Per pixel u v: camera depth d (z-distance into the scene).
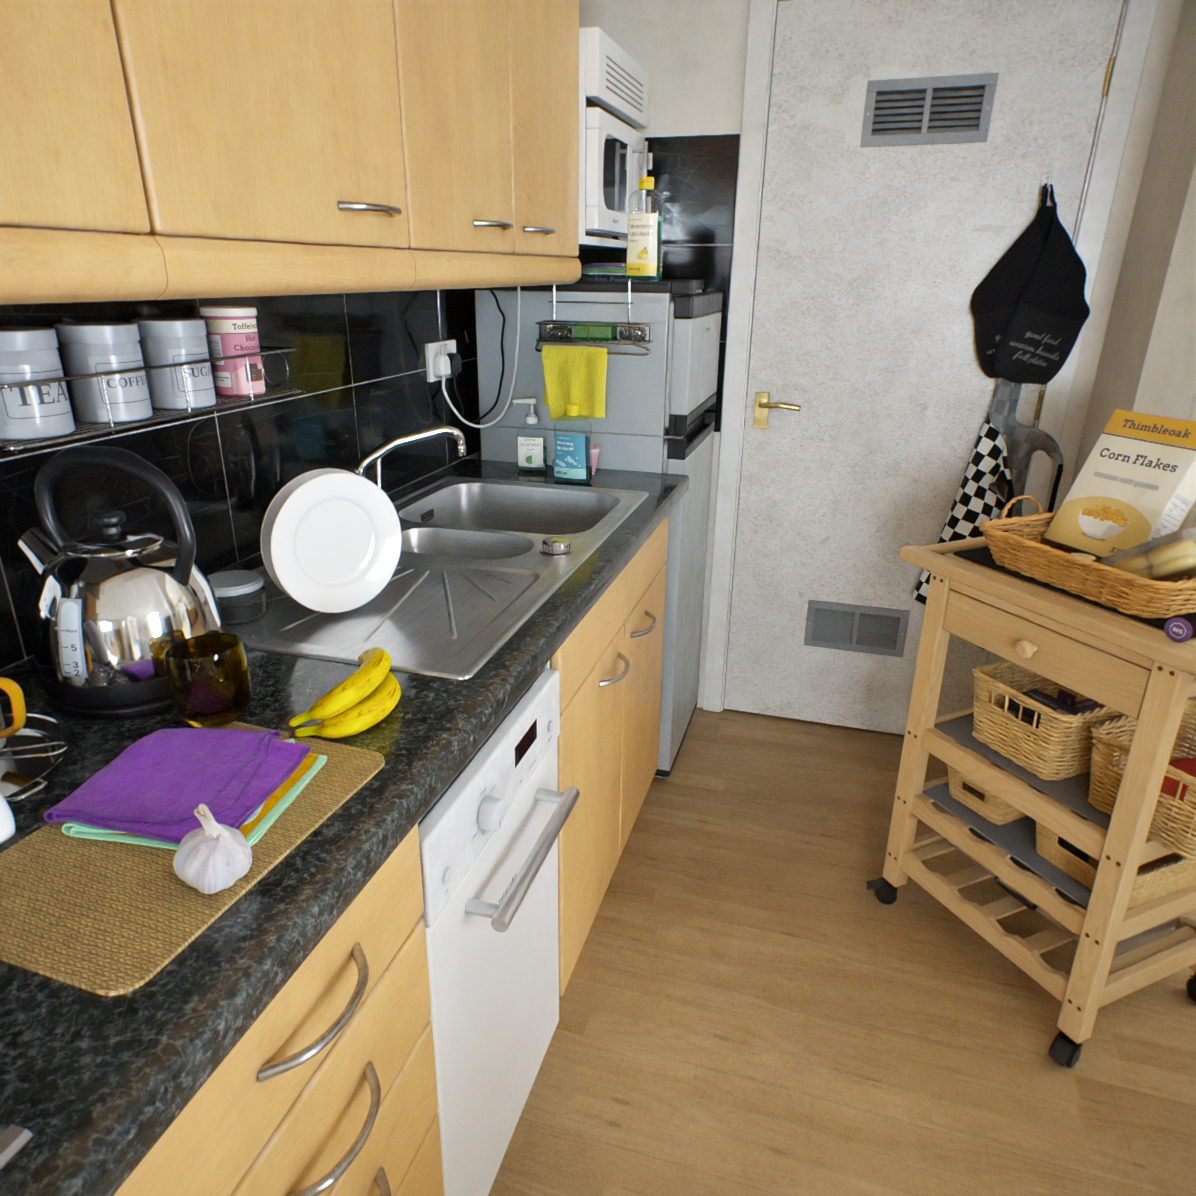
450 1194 1.106
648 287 1.972
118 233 0.791
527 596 1.300
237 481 1.413
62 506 1.105
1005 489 2.320
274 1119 0.688
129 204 0.775
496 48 1.451
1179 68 1.892
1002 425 2.270
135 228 0.784
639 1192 1.375
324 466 1.643
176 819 0.745
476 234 1.454
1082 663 1.455
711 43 2.206
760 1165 1.418
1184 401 1.789
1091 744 1.626
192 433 1.306
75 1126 0.502
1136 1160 1.441
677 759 2.571
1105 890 1.475
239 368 1.274
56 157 0.703
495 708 0.997
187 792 0.783
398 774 0.844
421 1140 0.984
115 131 0.754
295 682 1.029
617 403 2.089
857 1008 1.716
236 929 0.647
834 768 2.534
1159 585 1.342
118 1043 0.554
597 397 1.957
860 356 2.357
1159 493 1.531
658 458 2.107
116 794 0.777
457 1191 1.130
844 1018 1.693
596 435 2.133
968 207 2.167
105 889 0.683
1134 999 1.752
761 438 2.510
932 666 1.756
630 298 1.994
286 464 1.531
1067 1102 1.535
